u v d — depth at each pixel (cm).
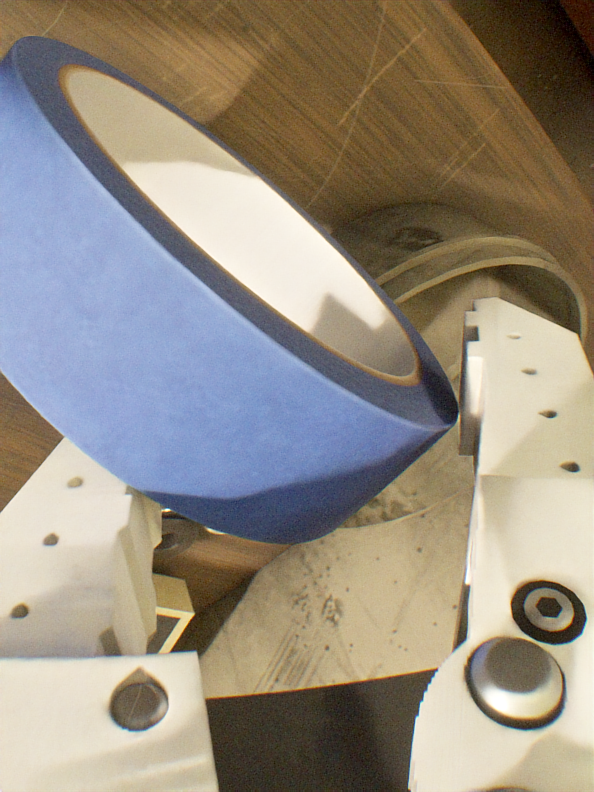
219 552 28.0
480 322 9.3
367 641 23.3
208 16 16.9
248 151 18.9
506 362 8.1
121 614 5.7
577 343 8.1
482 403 8.2
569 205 22.8
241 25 17.2
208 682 27.3
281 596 27.6
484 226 19.3
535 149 21.2
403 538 25.0
